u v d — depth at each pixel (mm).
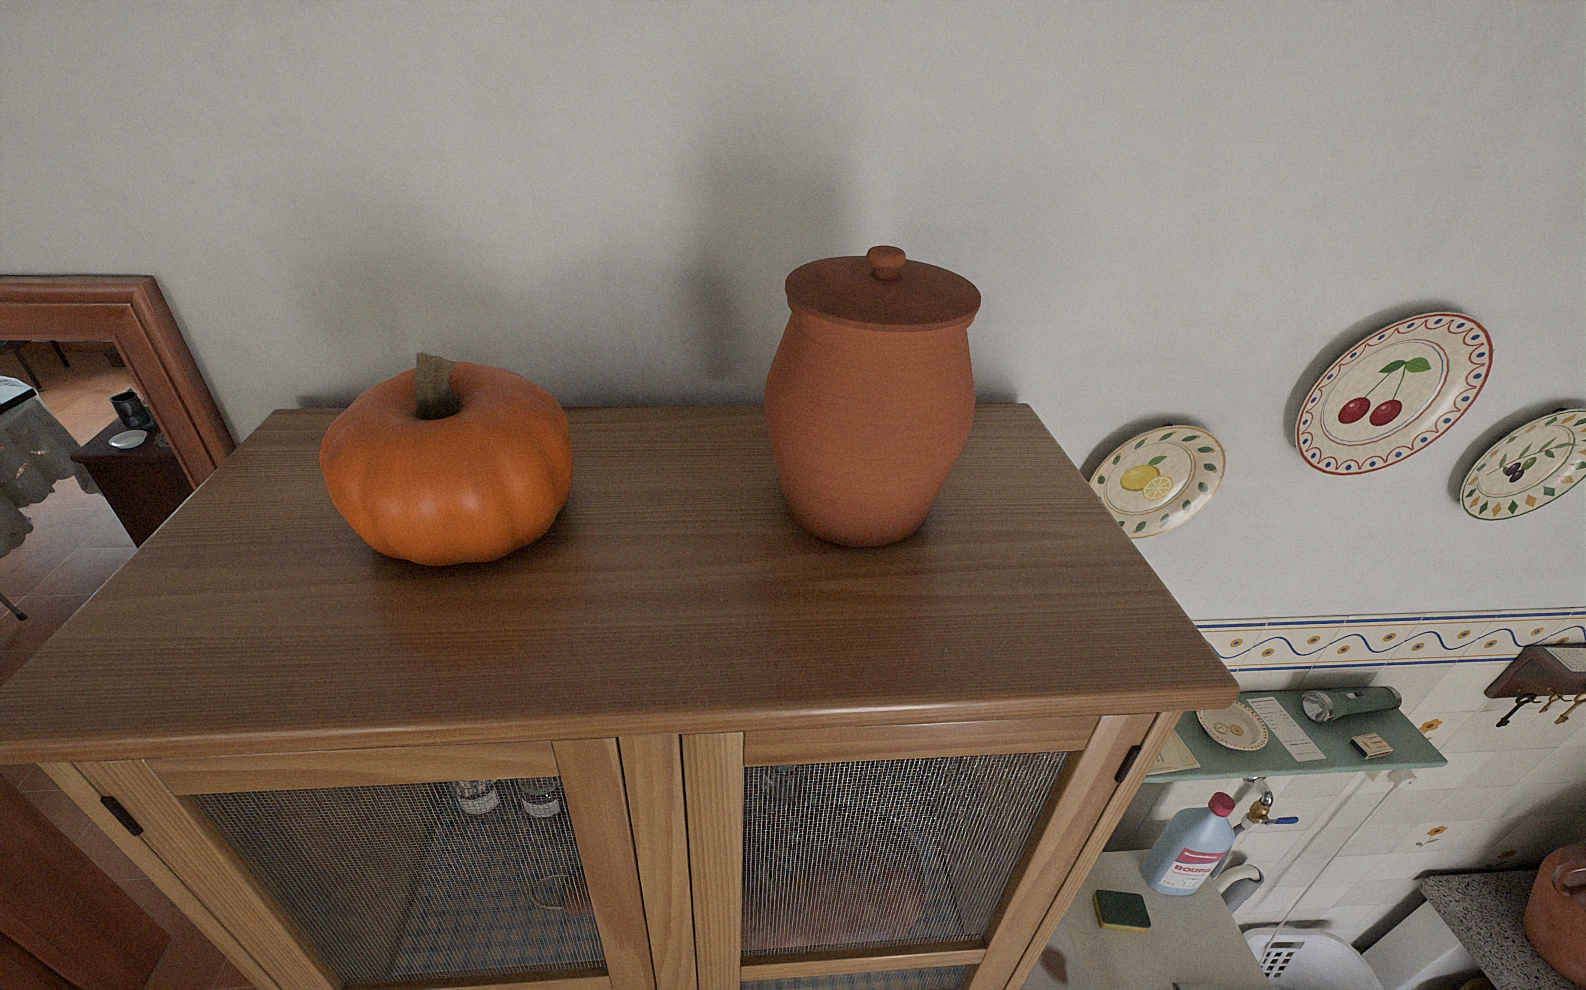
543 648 568
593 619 595
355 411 597
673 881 708
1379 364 963
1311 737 1302
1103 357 931
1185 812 1416
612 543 675
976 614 615
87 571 3375
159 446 2734
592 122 726
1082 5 699
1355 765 1257
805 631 592
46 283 756
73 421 4434
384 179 742
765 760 600
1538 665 1351
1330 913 2055
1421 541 1181
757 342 881
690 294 839
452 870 1148
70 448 3335
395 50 677
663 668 556
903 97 734
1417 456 1072
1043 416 978
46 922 1741
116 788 555
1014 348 914
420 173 741
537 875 1146
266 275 789
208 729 500
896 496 626
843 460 596
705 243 806
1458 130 797
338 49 673
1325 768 1252
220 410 879
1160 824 1669
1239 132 780
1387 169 816
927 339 551
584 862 674
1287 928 2040
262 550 650
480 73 693
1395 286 904
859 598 626
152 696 519
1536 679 1409
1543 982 1713
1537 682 1415
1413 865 1907
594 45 687
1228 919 1470
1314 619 1272
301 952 736
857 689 546
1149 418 994
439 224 772
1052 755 801
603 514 710
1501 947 1773
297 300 808
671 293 836
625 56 695
